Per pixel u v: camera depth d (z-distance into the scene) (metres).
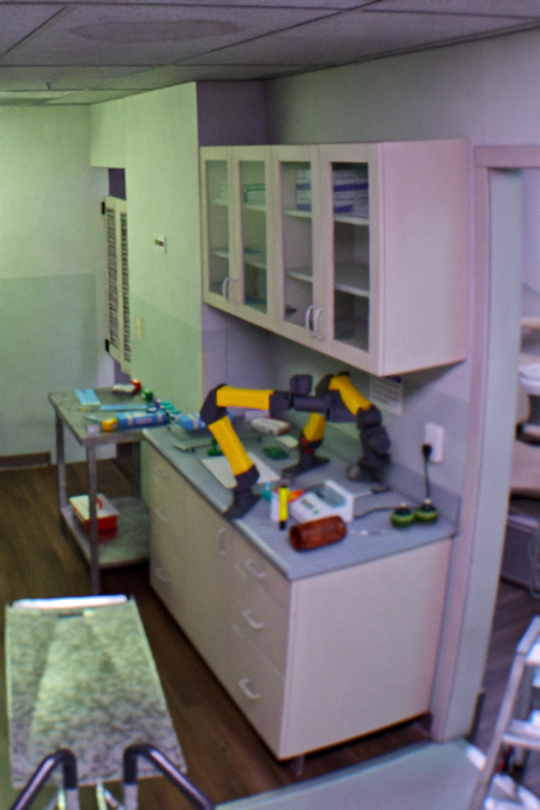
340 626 2.229
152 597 3.564
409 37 2.297
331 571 2.228
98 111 5.377
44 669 1.715
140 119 4.523
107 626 1.915
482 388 2.270
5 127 5.476
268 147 3.018
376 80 2.902
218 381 3.687
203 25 1.997
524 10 1.794
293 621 2.194
